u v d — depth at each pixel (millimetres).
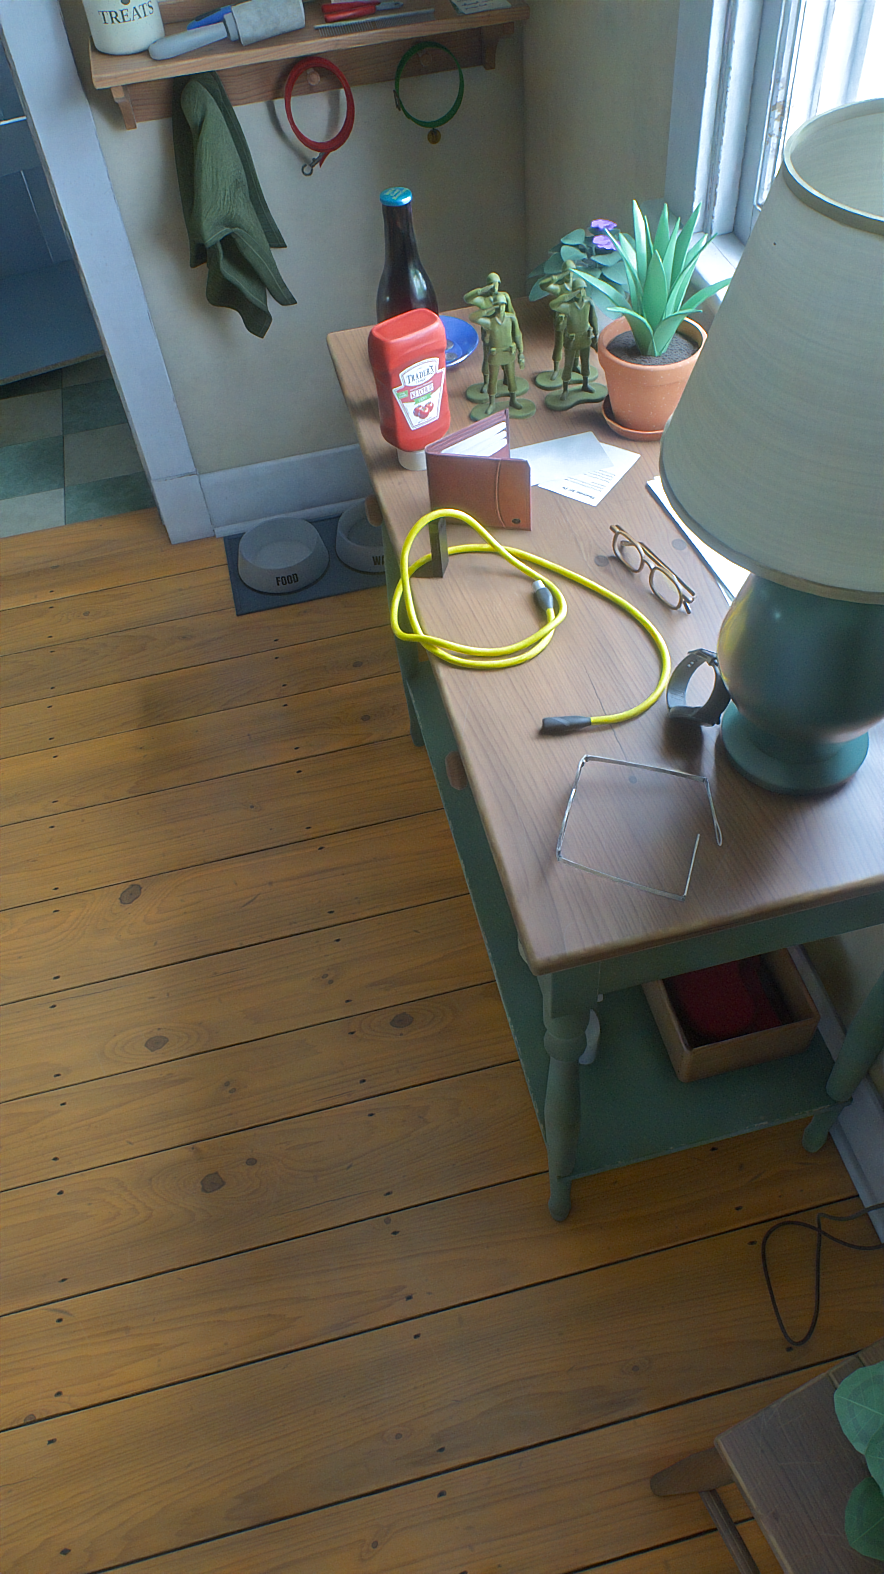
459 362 1374
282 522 2423
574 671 1052
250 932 1833
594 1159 1369
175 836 1970
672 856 912
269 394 2293
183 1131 1626
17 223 3116
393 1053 1681
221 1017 1739
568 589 1124
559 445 1279
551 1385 1385
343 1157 1585
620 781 965
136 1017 1749
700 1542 1273
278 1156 1593
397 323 1159
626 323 1262
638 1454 1332
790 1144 1554
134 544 2494
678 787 956
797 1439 989
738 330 653
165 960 1810
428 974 1762
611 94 1565
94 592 2406
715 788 953
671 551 1150
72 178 1886
